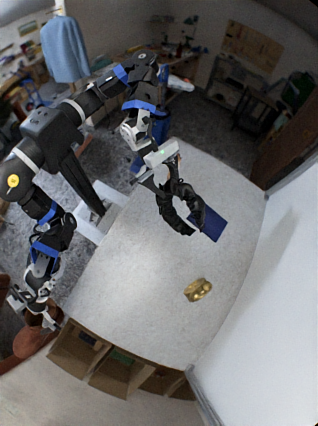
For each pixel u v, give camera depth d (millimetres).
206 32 1067
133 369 957
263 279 524
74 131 366
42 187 1575
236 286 656
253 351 308
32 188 334
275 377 140
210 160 863
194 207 388
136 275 672
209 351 522
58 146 346
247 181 836
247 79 1492
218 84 1870
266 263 562
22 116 1881
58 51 668
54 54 695
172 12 882
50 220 438
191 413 489
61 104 318
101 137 1787
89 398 471
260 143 1905
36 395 267
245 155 1792
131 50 1160
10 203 1510
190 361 535
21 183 295
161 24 1078
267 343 281
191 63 1788
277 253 515
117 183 1598
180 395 750
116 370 920
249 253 706
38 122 272
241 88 1562
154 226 739
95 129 1820
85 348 1040
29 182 315
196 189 801
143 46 1234
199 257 700
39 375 446
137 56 267
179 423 358
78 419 236
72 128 352
